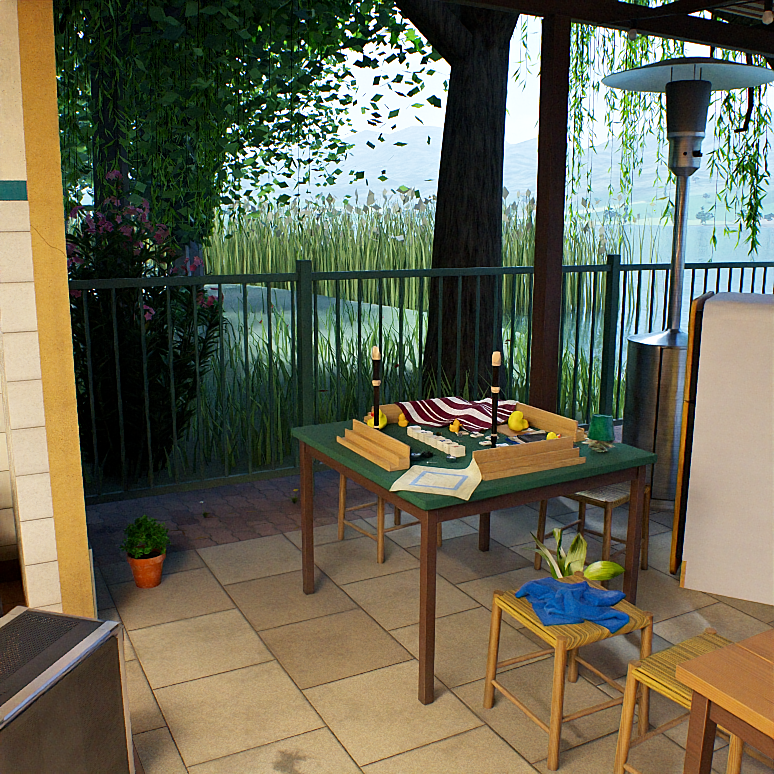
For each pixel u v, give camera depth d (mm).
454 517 2266
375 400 2694
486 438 2791
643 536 3211
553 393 4064
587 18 3778
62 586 2606
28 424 2470
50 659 1674
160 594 3014
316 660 2567
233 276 3732
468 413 2984
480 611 2898
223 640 2685
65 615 1865
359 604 2950
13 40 2260
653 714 2273
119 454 4381
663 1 9794
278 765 2058
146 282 3551
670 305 3913
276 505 3978
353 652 2617
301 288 3885
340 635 2726
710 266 5204
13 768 1497
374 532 3639
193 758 2080
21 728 1517
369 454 2532
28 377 2446
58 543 2577
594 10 3789
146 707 2301
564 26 3707
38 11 2276
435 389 6000
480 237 5927
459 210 5922
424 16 5715
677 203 3813
